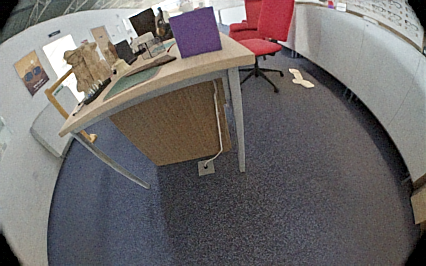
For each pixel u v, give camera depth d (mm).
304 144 844
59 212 749
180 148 856
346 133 777
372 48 403
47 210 708
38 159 857
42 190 769
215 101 608
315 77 1339
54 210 761
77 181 1050
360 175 538
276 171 781
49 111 1091
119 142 1304
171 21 249
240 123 482
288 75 1450
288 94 1220
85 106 358
